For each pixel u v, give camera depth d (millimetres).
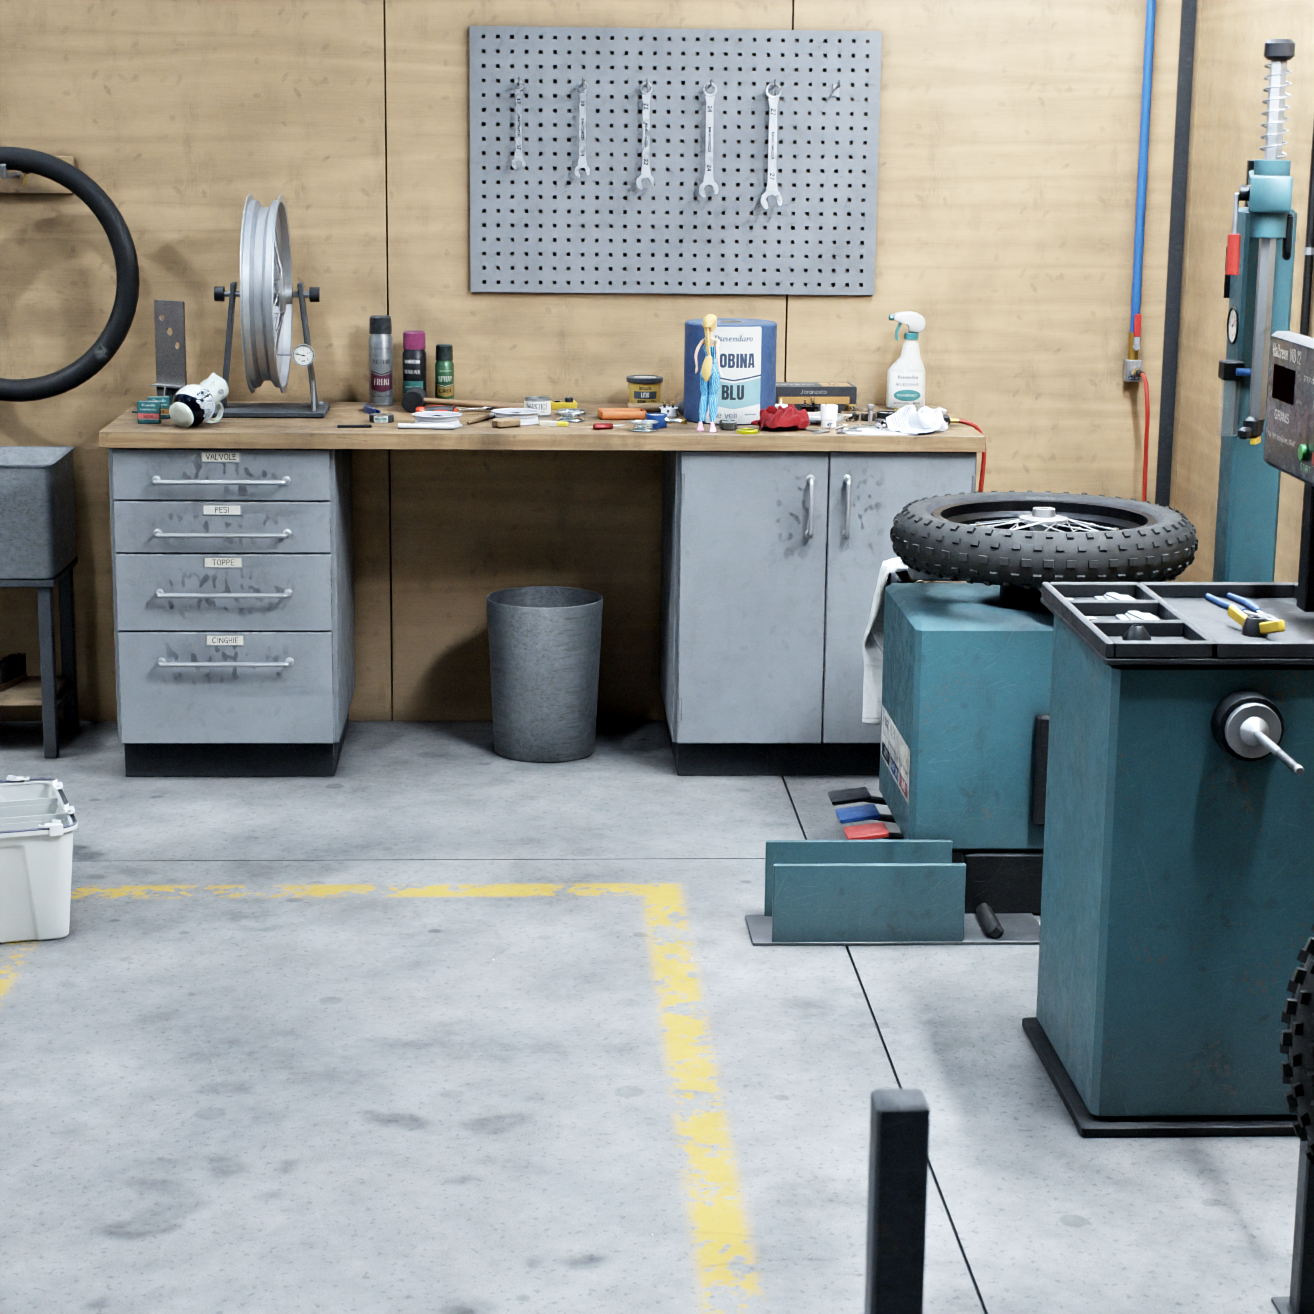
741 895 5688
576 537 7164
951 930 5361
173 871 5816
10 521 6645
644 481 7141
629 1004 4992
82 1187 4127
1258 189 5036
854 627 6566
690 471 6460
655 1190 4140
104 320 6973
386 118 6900
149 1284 3793
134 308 6806
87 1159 4236
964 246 7048
